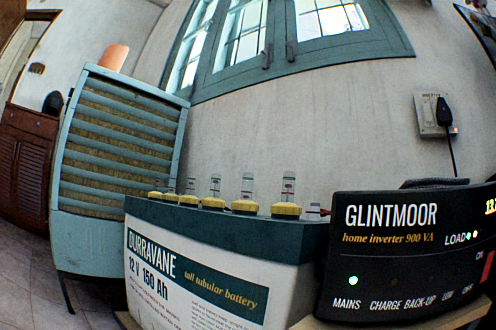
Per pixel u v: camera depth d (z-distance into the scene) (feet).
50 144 3.323
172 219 1.239
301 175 1.818
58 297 1.285
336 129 1.685
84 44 4.502
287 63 2.151
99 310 1.689
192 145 2.868
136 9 5.810
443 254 0.311
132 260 1.572
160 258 1.281
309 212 1.205
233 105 2.518
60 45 3.624
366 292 0.446
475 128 0.731
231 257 0.924
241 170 2.244
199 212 1.095
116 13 5.163
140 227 1.530
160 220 1.327
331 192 1.621
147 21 6.335
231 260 0.921
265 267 0.809
